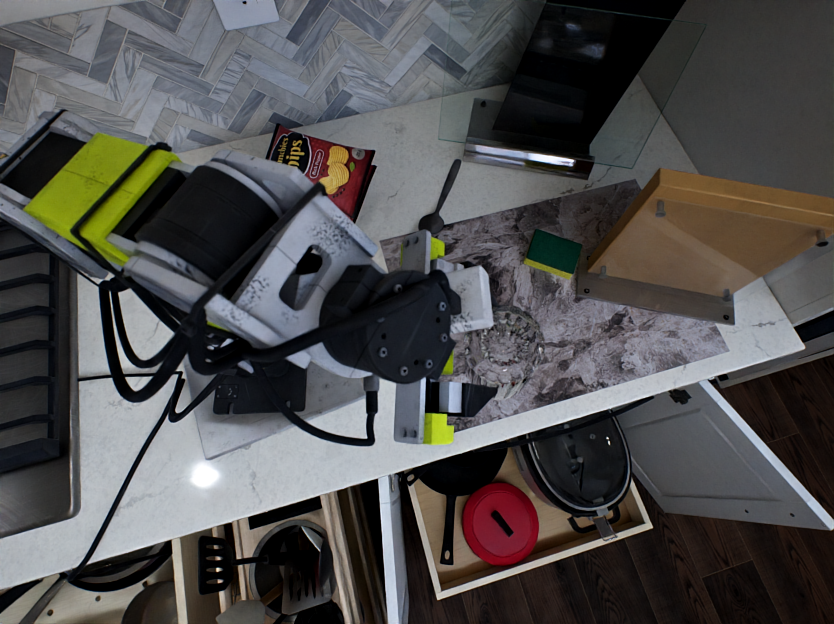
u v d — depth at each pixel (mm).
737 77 690
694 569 1389
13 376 657
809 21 572
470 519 1184
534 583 1372
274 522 834
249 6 616
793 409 1569
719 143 753
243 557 817
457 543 1227
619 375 671
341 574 728
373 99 826
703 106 765
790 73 612
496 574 1135
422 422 320
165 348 216
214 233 218
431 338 230
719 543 1415
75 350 675
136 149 263
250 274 217
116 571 898
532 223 765
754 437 851
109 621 904
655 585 1373
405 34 725
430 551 1152
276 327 221
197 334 194
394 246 747
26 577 572
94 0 293
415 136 832
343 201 707
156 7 589
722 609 1351
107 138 275
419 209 775
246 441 620
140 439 634
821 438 1534
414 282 220
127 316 701
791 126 629
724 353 687
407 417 328
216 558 727
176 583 783
